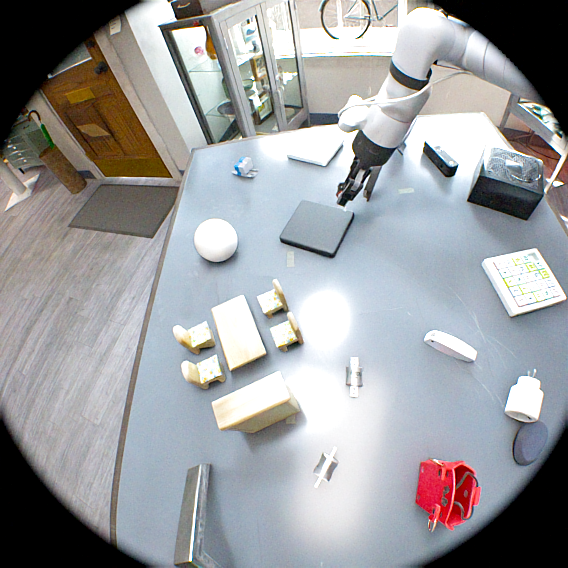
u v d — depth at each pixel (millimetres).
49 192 2703
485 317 499
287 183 778
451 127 804
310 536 374
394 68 337
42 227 2383
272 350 537
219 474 439
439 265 571
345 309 556
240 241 695
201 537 310
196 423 489
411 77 326
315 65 1958
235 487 426
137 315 1675
